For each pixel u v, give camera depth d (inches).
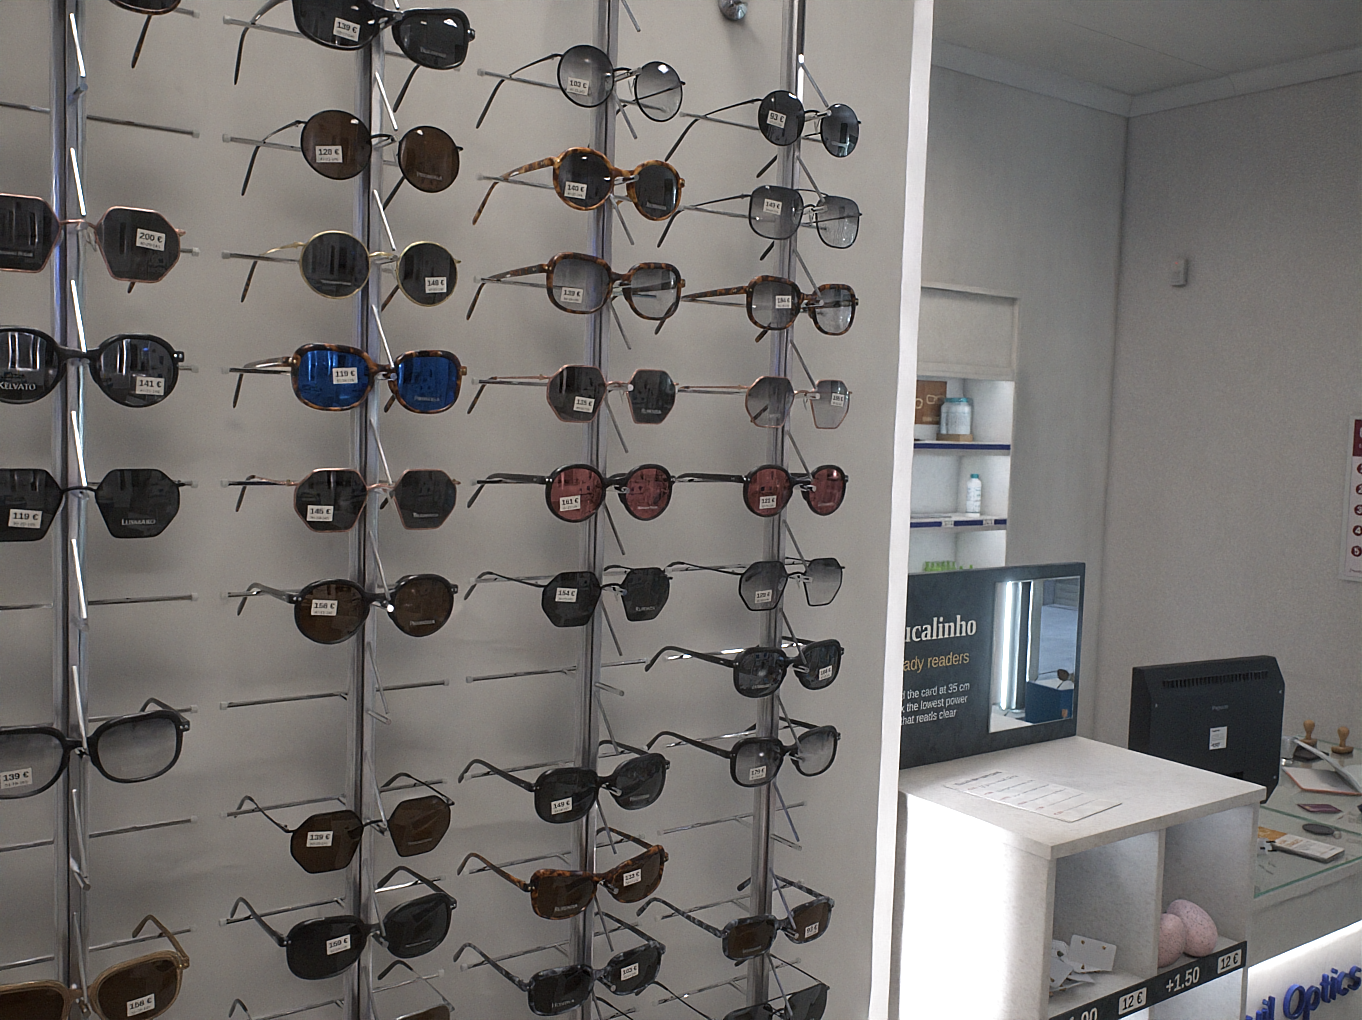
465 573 43.96
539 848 46.62
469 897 45.07
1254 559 193.83
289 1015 41.48
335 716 41.60
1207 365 199.69
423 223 42.04
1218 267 197.87
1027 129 196.15
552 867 47.02
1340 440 182.78
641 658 48.65
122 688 37.63
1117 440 213.45
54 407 31.07
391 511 42.18
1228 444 197.01
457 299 42.97
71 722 31.58
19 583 35.79
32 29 34.89
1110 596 215.11
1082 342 208.21
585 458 40.22
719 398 49.87
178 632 38.45
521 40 43.61
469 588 42.65
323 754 41.46
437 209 42.29
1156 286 206.88
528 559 45.39
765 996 46.10
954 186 187.67
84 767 32.01
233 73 38.11
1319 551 185.57
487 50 42.90
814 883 55.00
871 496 55.17
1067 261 204.32
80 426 31.29
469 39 35.75
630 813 48.92
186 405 38.07
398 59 41.09
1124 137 210.44
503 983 46.17
